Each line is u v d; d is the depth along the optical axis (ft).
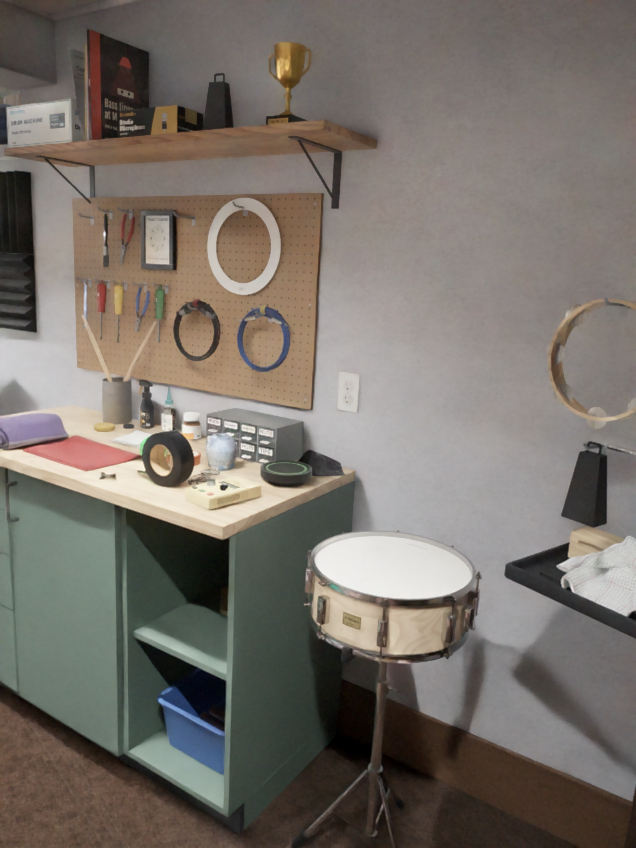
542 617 5.693
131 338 7.857
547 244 5.196
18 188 8.399
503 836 5.874
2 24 7.274
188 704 6.498
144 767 6.343
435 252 5.701
